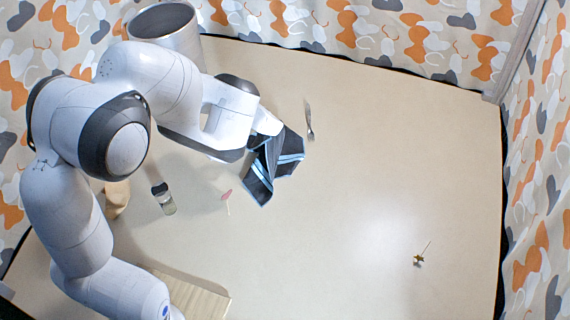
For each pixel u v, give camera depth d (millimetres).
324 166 1227
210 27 1643
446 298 958
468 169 1202
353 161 1235
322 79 1463
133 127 451
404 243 1062
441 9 1219
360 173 1207
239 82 801
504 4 1104
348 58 1637
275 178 1202
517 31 1132
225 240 1086
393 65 1495
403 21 1323
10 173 988
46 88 471
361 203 1144
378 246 1061
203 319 941
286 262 1043
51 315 939
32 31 943
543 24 1011
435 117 1339
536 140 970
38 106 462
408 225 1095
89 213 501
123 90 484
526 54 1143
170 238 1092
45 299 967
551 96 893
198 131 694
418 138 1283
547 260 749
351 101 1391
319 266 1033
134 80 502
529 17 1045
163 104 568
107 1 1230
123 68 494
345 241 1074
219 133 802
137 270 642
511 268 933
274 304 974
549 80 933
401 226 1094
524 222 953
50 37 1024
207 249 1071
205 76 829
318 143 1281
